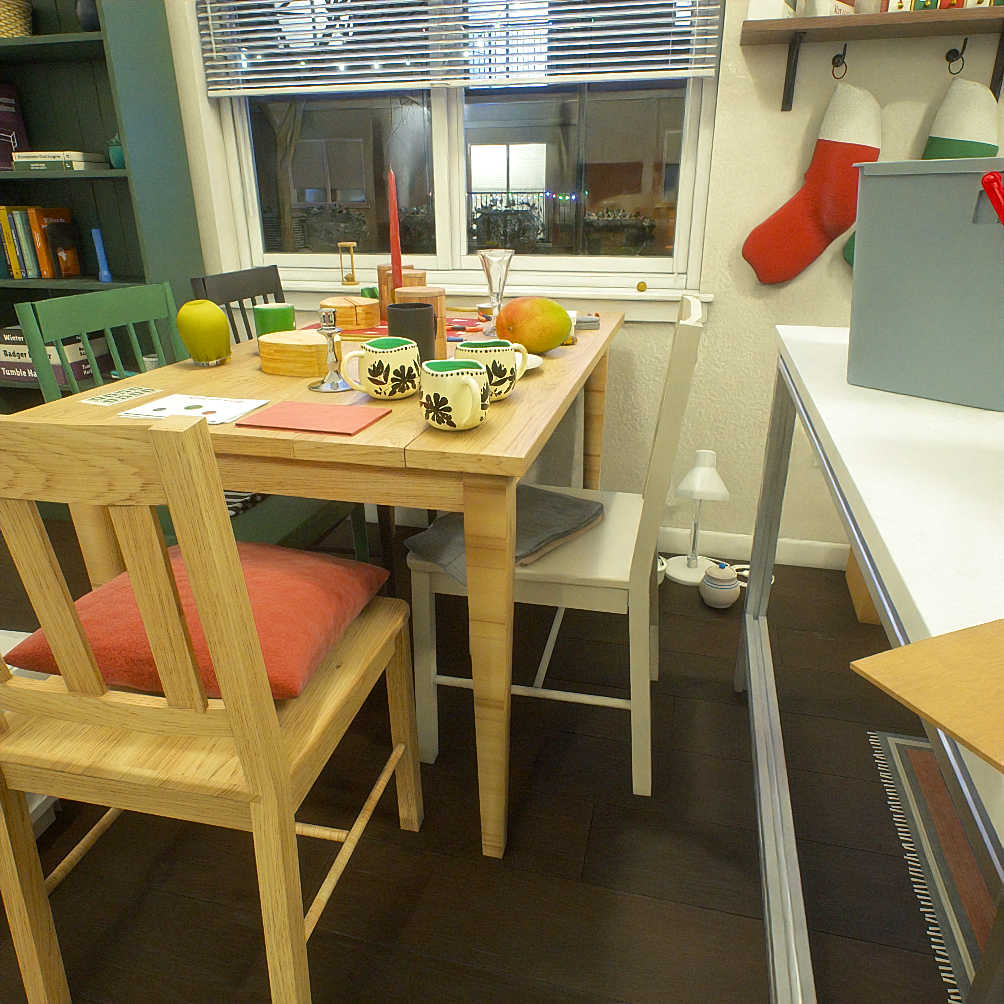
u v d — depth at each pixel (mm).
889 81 1782
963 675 369
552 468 2361
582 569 1276
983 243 796
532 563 1297
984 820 355
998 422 795
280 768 802
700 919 1159
